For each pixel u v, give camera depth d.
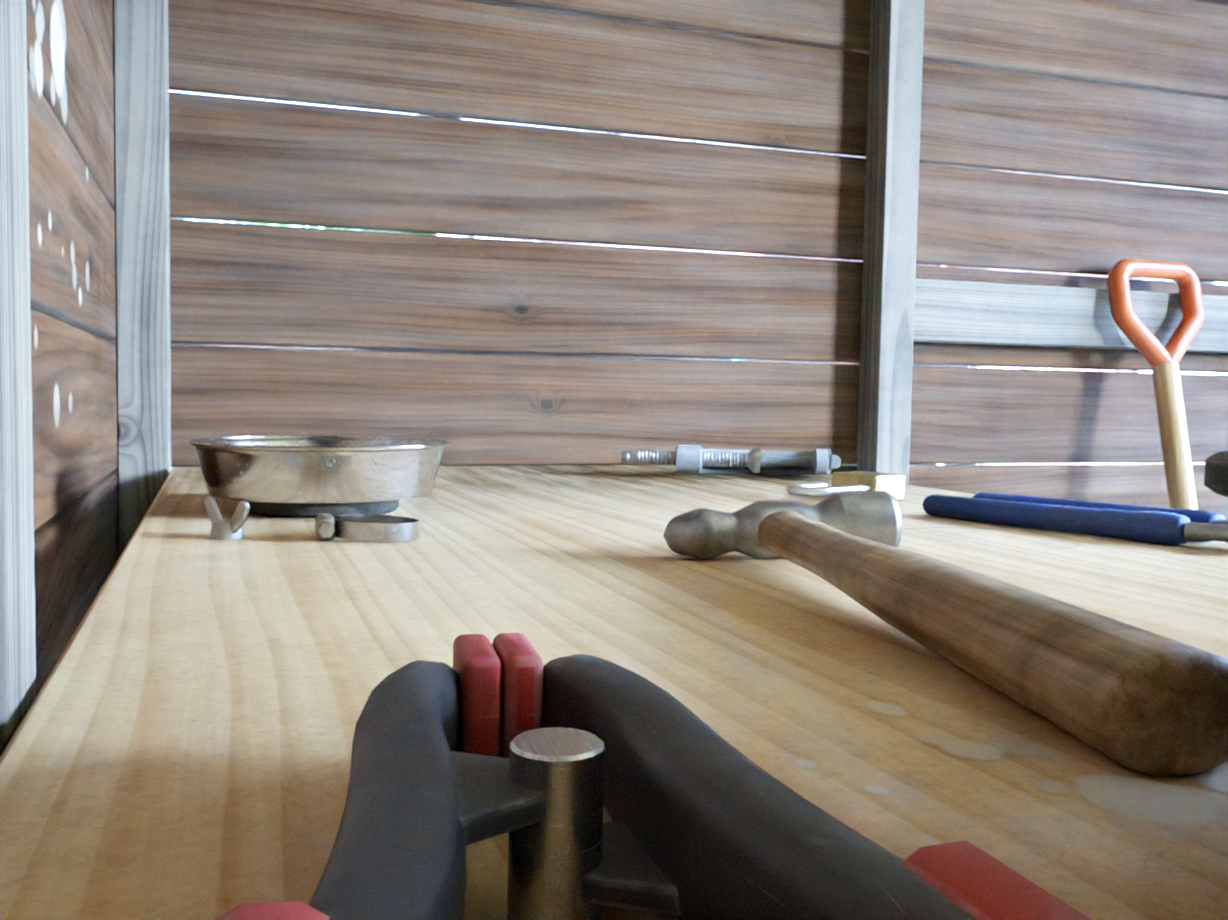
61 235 0.671
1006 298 1.330
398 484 0.639
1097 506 0.655
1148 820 0.196
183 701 0.262
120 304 1.015
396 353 1.142
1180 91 1.442
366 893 0.113
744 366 1.266
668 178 1.222
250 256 1.089
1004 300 1.329
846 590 0.380
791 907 0.124
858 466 1.314
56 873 0.169
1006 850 0.183
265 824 0.189
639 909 0.149
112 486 0.978
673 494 0.832
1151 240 1.438
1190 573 0.487
